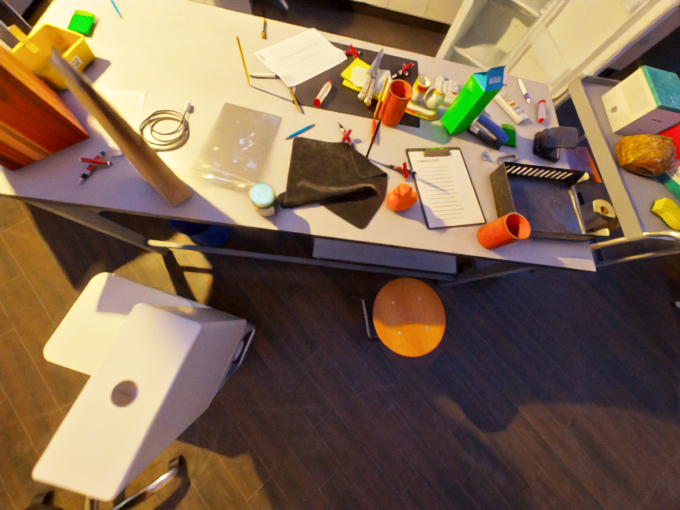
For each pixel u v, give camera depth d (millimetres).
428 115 785
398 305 884
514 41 1696
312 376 1234
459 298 1484
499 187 715
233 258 1351
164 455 1055
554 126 883
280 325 1284
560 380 1425
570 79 1143
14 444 994
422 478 1173
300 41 814
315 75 778
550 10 1206
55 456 416
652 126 802
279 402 1178
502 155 799
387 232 649
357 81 764
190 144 640
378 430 1206
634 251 1811
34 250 1215
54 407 1047
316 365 1252
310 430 1163
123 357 472
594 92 898
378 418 1222
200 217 585
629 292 1691
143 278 1252
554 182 793
